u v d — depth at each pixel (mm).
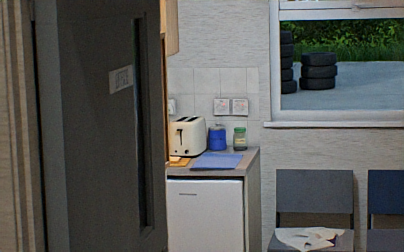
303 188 4739
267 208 4906
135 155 2181
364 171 4773
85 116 1790
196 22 4811
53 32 1629
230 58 4808
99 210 1884
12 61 1543
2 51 1525
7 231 1578
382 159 4745
